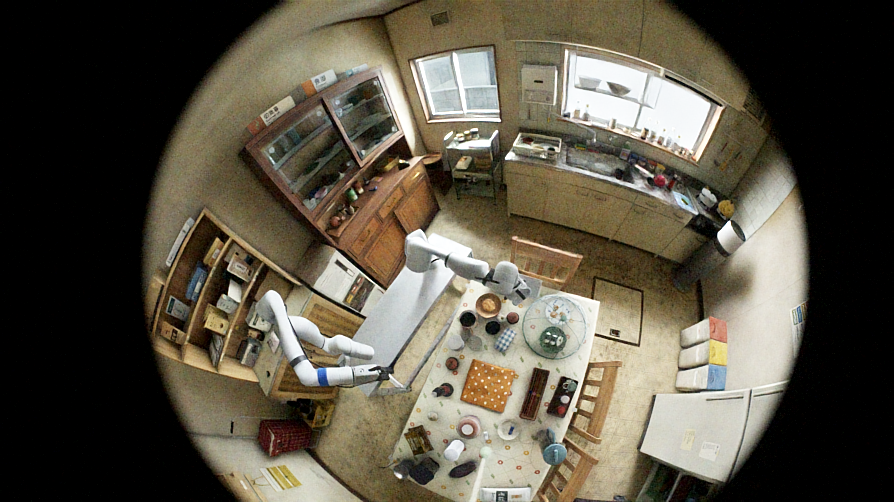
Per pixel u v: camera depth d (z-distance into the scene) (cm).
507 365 91.7
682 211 114.3
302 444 102.8
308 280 112.6
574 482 50.3
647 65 67.1
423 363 149.0
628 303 160.1
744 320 69.4
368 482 103.0
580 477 49.9
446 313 182.5
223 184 55.7
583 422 118.5
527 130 171.8
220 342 56.6
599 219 173.8
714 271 123.6
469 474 65.1
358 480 103.2
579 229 197.5
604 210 162.3
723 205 94.6
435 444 74.8
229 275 68.7
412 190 189.0
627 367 132.7
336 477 100.7
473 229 227.0
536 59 106.4
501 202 243.2
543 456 50.2
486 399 84.1
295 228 120.8
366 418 138.4
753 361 46.1
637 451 91.1
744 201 76.3
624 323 152.1
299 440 101.0
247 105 46.7
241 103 41.9
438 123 199.9
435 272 131.8
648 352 133.9
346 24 64.3
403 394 149.0
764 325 45.0
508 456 68.4
